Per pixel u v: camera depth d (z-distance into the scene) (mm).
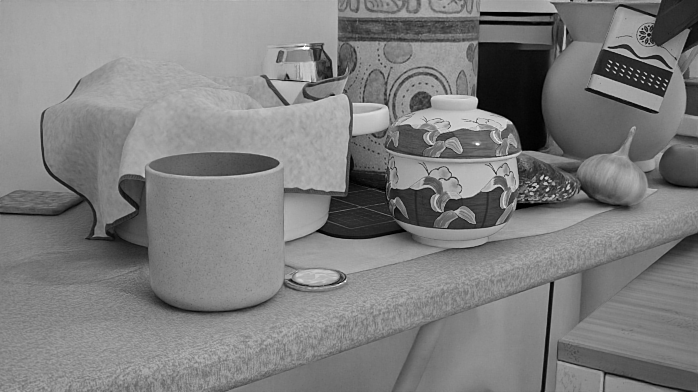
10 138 821
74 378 440
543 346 1446
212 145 602
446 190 626
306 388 1118
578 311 1497
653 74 813
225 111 604
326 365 1134
